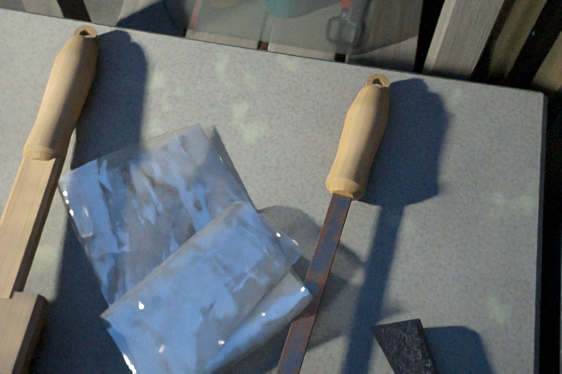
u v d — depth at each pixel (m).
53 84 0.521
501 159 0.532
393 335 0.454
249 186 0.521
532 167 0.529
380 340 0.458
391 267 0.495
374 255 0.499
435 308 0.483
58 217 0.510
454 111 0.550
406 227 0.508
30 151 0.494
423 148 0.536
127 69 0.565
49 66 0.565
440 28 0.687
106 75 0.562
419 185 0.522
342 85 0.559
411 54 0.890
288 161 0.530
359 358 0.468
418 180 0.524
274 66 0.567
